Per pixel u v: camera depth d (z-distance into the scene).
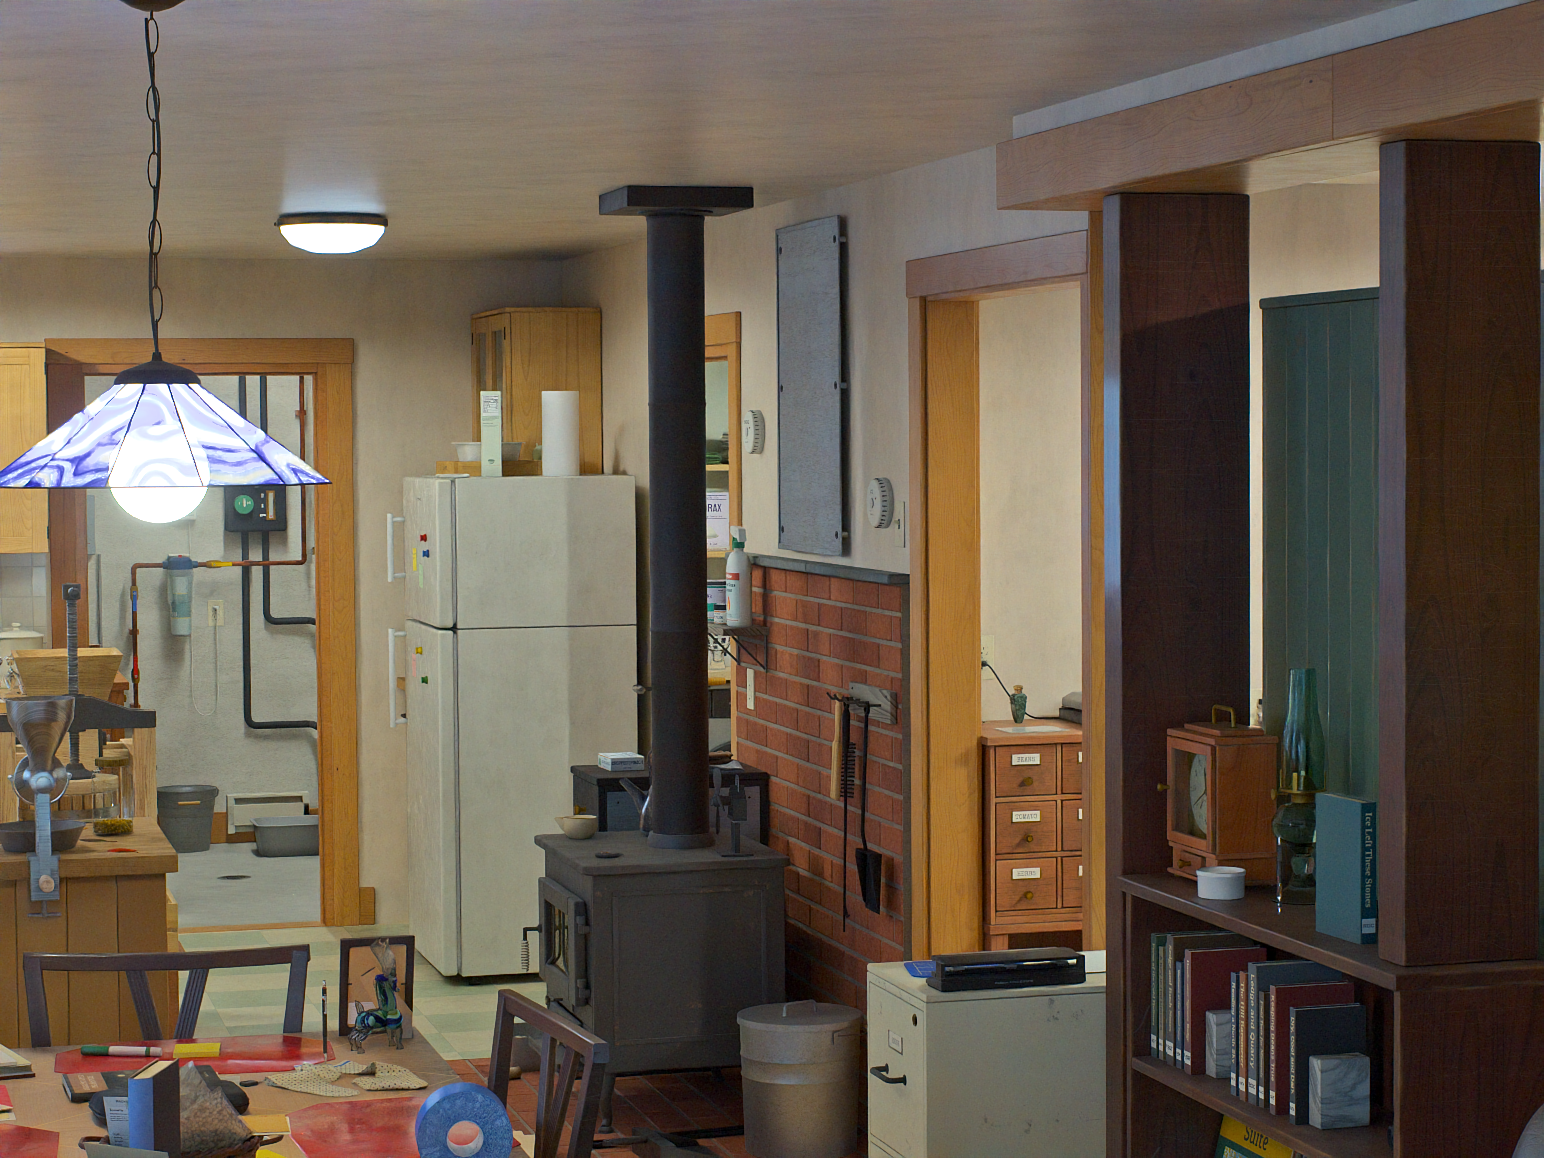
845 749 7.975
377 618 11.551
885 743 7.850
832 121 6.499
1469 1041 4.949
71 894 6.719
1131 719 6.014
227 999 10.068
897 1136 6.228
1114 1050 6.073
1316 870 5.321
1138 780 6.023
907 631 7.722
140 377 4.433
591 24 4.921
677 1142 7.931
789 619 8.677
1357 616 5.704
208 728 13.900
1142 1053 6.010
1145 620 6.013
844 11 4.792
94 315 11.233
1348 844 5.213
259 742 13.963
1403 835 4.951
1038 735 7.644
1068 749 7.676
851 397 8.172
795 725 8.638
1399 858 4.963
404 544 10.823
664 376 8.293
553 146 7.015
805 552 8.616
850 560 8.210
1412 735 4.944
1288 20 4.936
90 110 6.149
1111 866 6.069
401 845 11.610
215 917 11.784
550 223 9.599
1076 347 8.086
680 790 8.337
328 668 11.510
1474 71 4.475
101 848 6.825
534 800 10.292
